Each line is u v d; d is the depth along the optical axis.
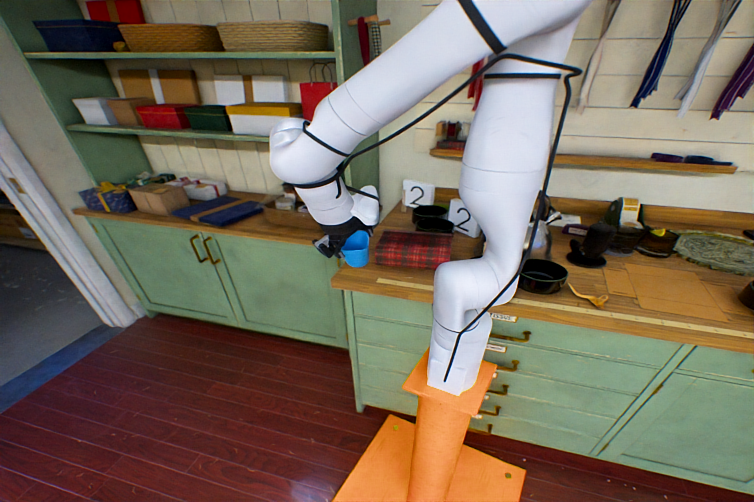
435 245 1.014
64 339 1.869
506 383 1.104
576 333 0.902
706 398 0.934
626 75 1.088
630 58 1.053
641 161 1.128
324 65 1.193
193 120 1.334
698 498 1.194
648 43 1.022
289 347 1.821
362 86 0.368
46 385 1.604
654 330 0.793
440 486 0.946
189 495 1.198
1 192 2.641
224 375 1.657
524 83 0.369
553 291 0.869
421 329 1.049
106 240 1.664
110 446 1.350
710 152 1.148
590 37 1.047
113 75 1.554
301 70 1.331
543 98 0.373
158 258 1.657
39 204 1.465
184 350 1.800
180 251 1.580
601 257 1.058
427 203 1.395
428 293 0.908
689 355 0.853
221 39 1.120
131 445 1.354
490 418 1.251
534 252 0.976
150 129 1.363
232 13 1.270
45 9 1.306
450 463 0.859
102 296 1.804
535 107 0.371
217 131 1.328
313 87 1.172
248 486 1.224
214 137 1.285
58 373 1.665
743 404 0.913
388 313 1.043
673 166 1.114
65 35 1.230
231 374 1.663
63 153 1.518
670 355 0.868
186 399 1.539
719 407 0.942
